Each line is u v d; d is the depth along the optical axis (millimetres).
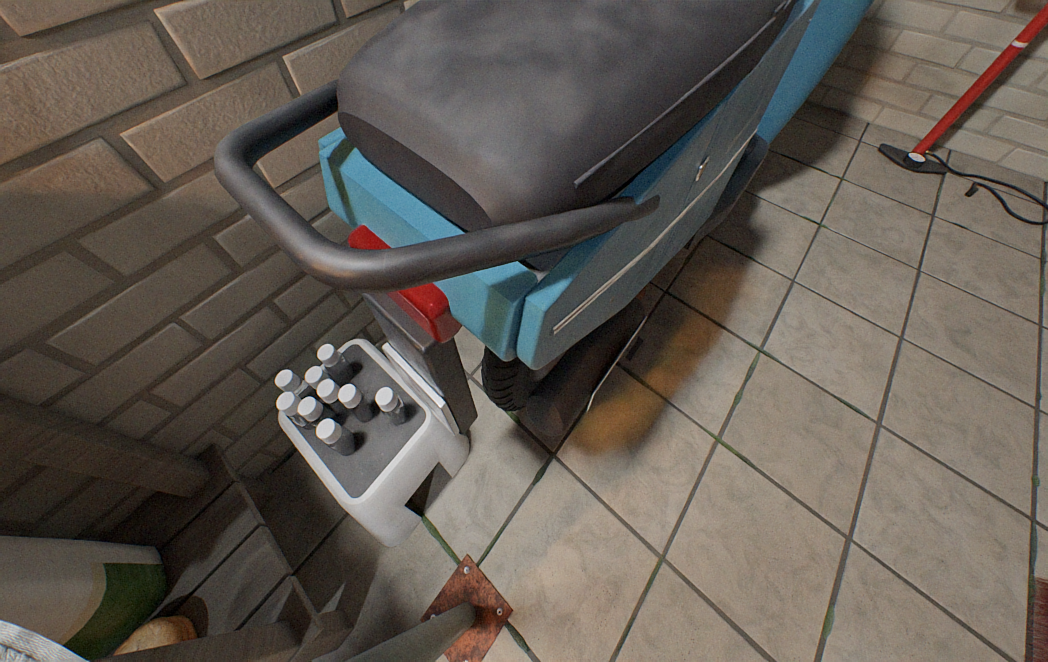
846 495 802
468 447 871
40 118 362
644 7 270
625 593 722
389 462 649
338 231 694
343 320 818
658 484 824
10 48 331
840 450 852
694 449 862
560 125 227
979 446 849
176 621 536
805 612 699
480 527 790
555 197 229
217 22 426
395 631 700
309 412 605
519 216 230
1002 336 998
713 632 686
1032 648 664
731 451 857
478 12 277
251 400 729
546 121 227
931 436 864
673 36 265
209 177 494
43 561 443
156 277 503
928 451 847
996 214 1244
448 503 816
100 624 492
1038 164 1309
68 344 464
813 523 777
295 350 752
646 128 254
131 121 413
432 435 695
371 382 732
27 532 534
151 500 646
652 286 1120
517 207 227
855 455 846
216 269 559
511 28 261
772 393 930
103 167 412
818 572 732
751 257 1167
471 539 778
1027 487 802
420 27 280
